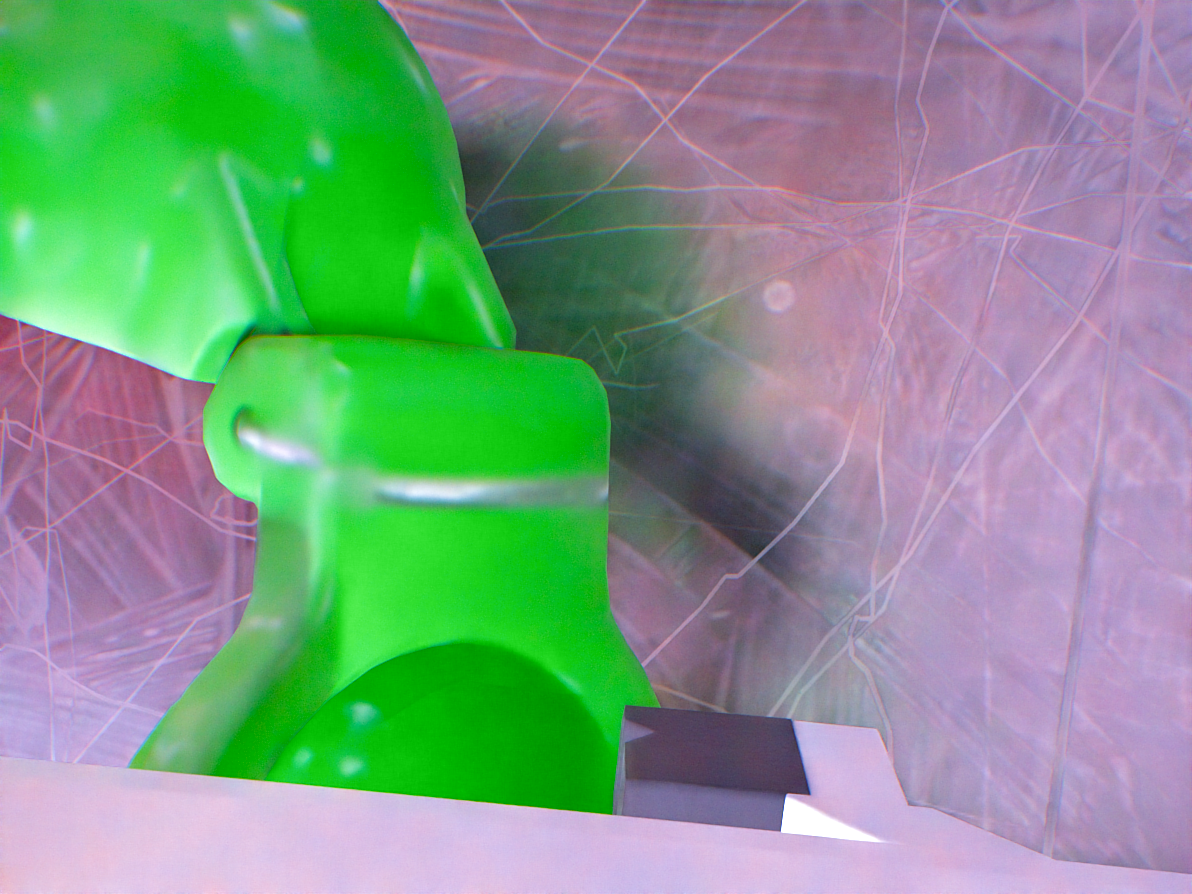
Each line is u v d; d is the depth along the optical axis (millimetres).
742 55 207
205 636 234
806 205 204
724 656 207
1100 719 191
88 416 242
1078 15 192
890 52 200
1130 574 190
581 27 215
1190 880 80
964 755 196
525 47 218
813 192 204
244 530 232
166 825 73
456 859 72
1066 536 192
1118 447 190
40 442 246
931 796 198
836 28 203
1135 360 189
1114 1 190
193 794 76
